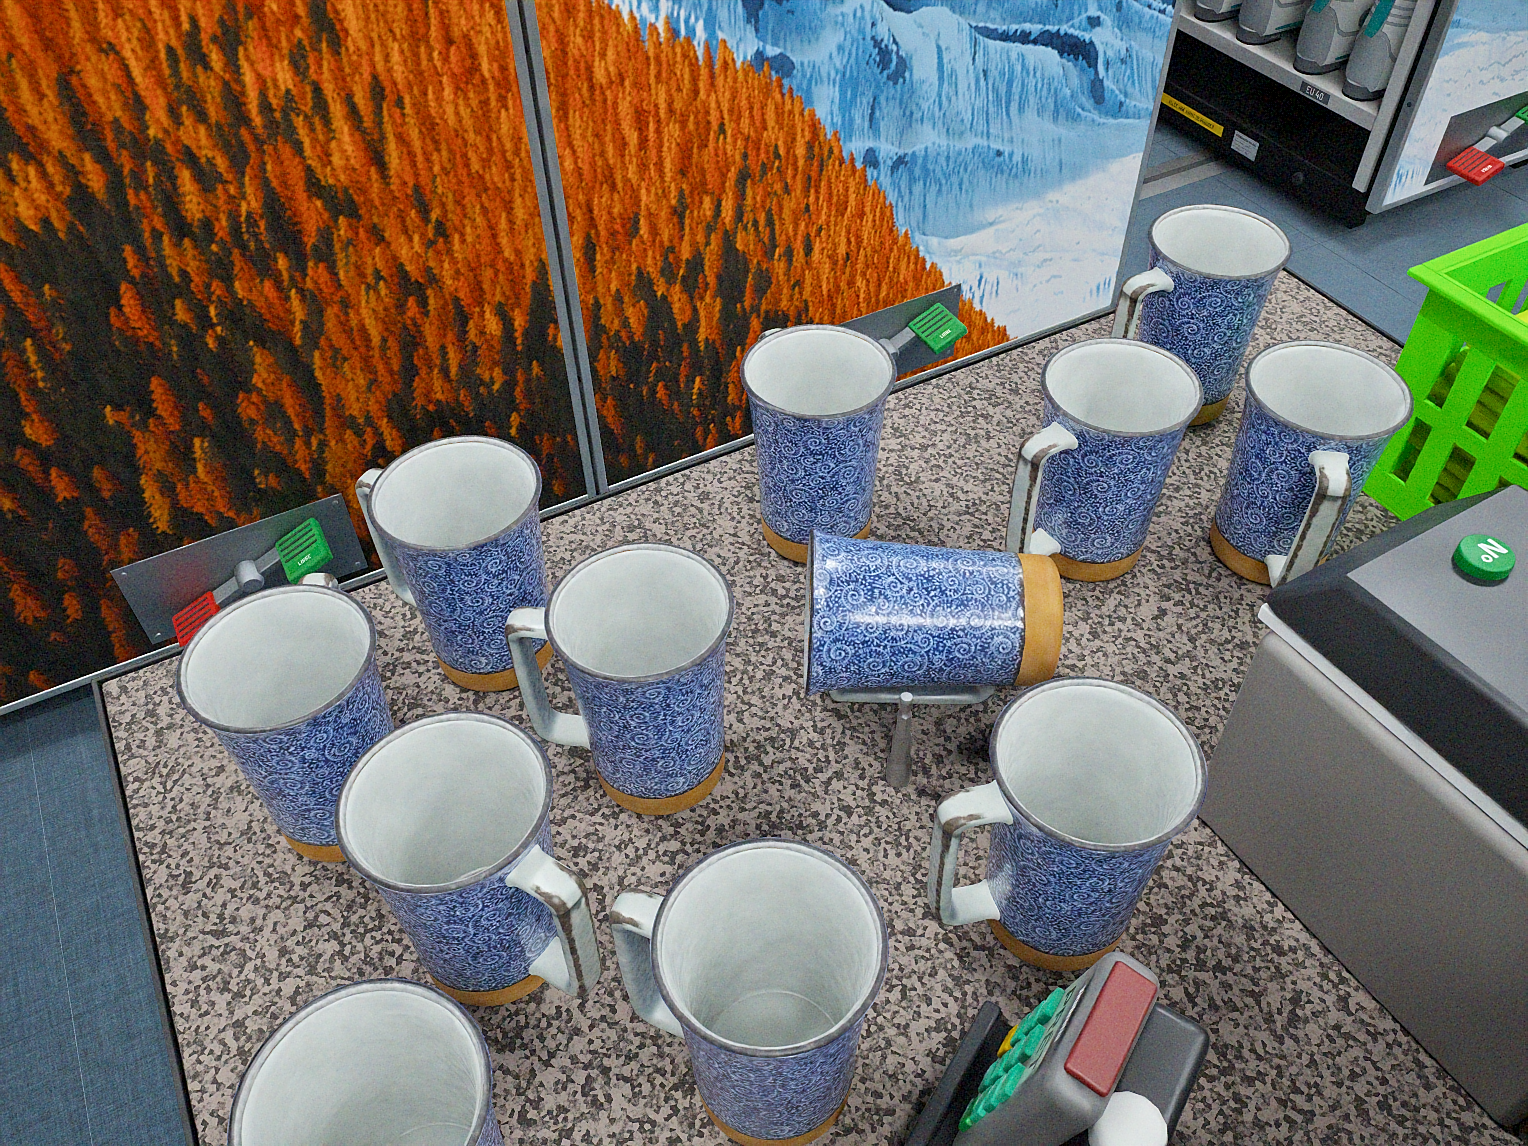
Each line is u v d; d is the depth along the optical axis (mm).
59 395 1405
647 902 456
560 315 1662
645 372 1799
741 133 1617
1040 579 584
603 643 591
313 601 555
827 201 1758
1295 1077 514
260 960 559
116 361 1412
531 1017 538
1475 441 674
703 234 1692
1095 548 684
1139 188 2055
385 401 1618
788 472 668
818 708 651
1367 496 754
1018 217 1964
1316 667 495
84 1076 1409
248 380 1505
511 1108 511
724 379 1883
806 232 1776
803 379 701
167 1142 1357
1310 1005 535
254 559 1677
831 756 630
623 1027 534
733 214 1694
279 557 1661
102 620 1625
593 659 588
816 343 687
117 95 1238
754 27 1528
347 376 1568
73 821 1644
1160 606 695
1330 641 479
